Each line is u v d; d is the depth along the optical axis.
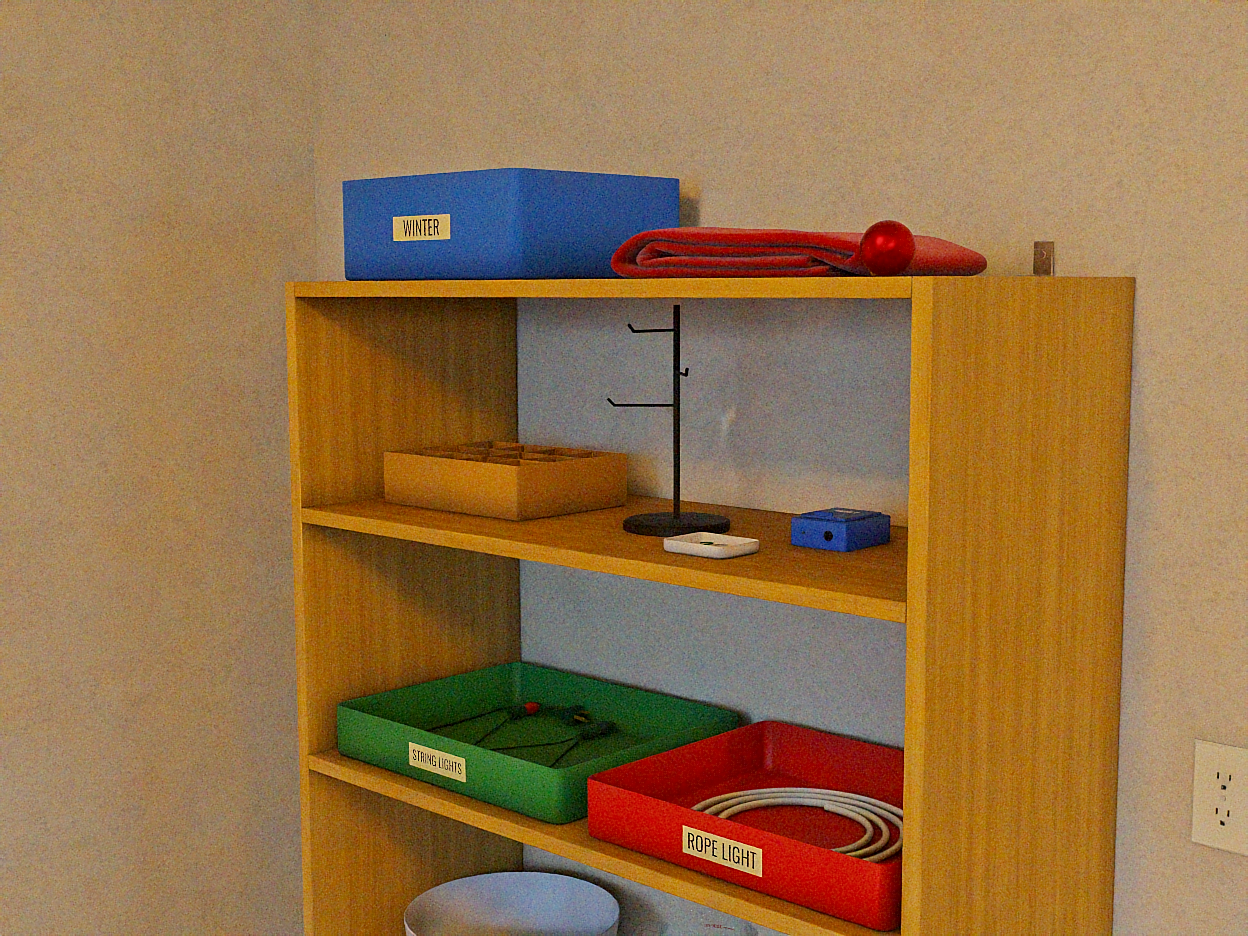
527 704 2.343
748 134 2.056
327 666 2.185
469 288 1.857
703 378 2.146
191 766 2.621
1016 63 1.786
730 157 2.080
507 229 1.871
